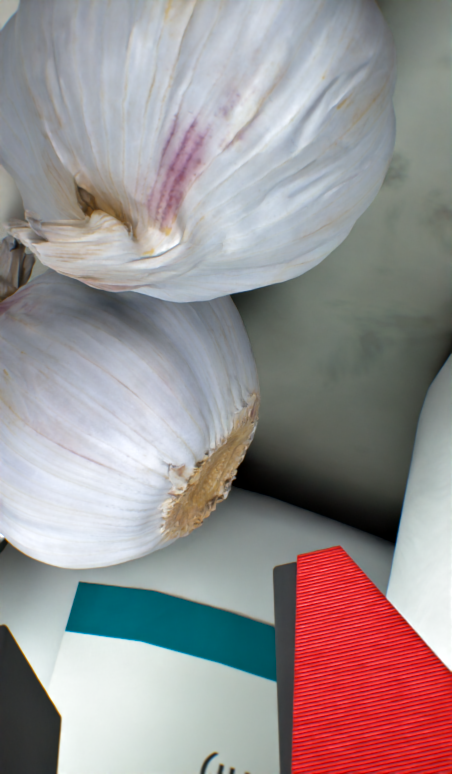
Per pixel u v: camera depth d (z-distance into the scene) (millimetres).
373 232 231
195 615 281
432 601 215
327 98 165
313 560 111
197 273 178
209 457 227
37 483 223
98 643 278
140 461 220
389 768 89
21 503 226
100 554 234
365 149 174
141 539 232
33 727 116
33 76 167
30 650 285
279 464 295
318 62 165
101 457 218
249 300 253
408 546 233
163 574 285
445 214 224
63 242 165
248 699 276
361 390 268
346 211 176
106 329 218
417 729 92
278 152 165
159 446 219
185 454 222
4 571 321
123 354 216
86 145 167
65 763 266
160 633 278
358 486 296
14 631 294
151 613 280
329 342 258
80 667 276
